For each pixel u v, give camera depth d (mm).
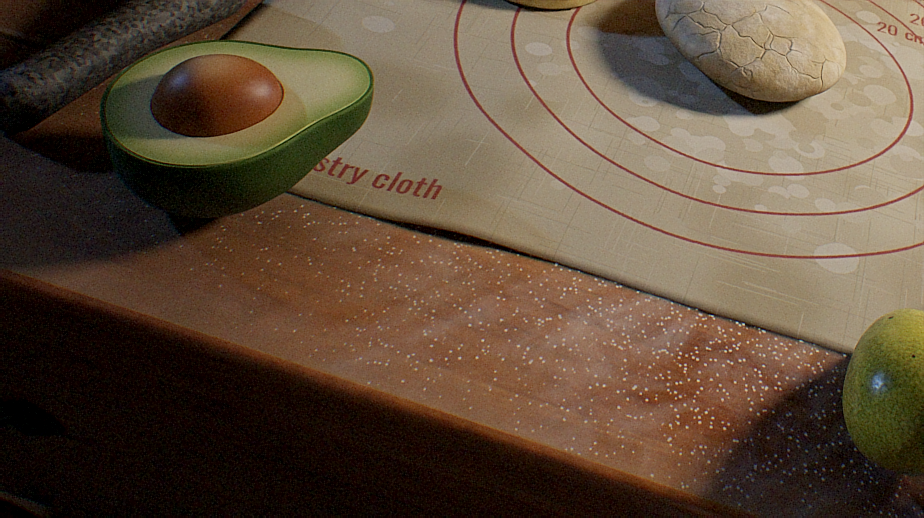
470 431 520
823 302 619
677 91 731
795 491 529
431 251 593
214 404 538
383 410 521
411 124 660
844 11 844
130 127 551
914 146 739
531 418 530
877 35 828
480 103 684
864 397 519
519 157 653
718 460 533
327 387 523
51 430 625
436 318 562
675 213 648
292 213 594
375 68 690
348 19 720
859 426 519
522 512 532
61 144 598
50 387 613
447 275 583
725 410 555
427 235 601
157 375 537
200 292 546
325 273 569
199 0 662
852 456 550
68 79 602
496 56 721
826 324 608
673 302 600
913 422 508
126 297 536
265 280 558
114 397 549
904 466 515
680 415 548
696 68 755
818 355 593
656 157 679
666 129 700
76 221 563
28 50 645
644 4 798
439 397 528
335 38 704
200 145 550
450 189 624
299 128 566
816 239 655
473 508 537
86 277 540
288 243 578
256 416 537
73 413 619
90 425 620
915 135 748
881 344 535
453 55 714
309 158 572
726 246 637
